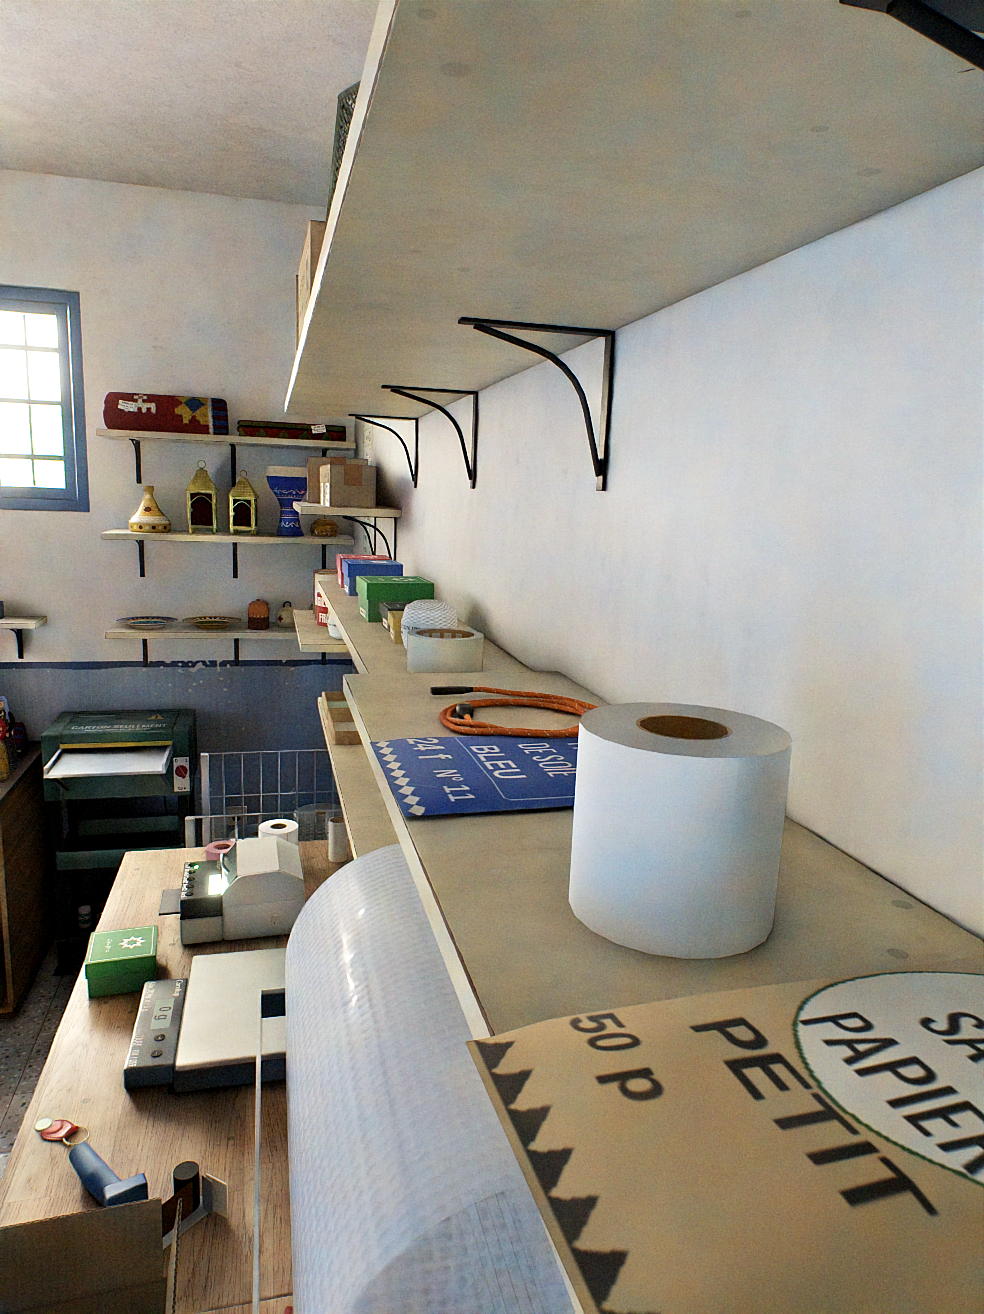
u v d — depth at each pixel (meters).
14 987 2.944
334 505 2.237
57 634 3.362
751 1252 0.223
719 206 0.499
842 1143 0.260
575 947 0.407
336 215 0.555
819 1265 0.221
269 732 3.639
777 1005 0.334
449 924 0.424
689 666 0.736
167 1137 1.247
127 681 3.459
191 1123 1.276
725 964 0.398
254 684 3.585
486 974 0.381
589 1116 0.273
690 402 0.730
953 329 0.450
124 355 3.234
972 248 0.438
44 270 3.119
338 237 0.591
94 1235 0.859
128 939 1.646
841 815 0.542
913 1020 0.326
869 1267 0.221
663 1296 0.216
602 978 0.382
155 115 2.537
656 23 0.311
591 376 0.950
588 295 0.731
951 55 0.324
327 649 2.301
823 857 0.524
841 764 0.542
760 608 0.629
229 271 3.267
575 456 1.002
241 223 3.246
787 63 0.335
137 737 3.153
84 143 2.771
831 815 0.552
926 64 0.332
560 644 1.059
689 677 0.736
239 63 2.204
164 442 3.325
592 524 0.952
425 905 0.479
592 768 0.416
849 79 0.346
